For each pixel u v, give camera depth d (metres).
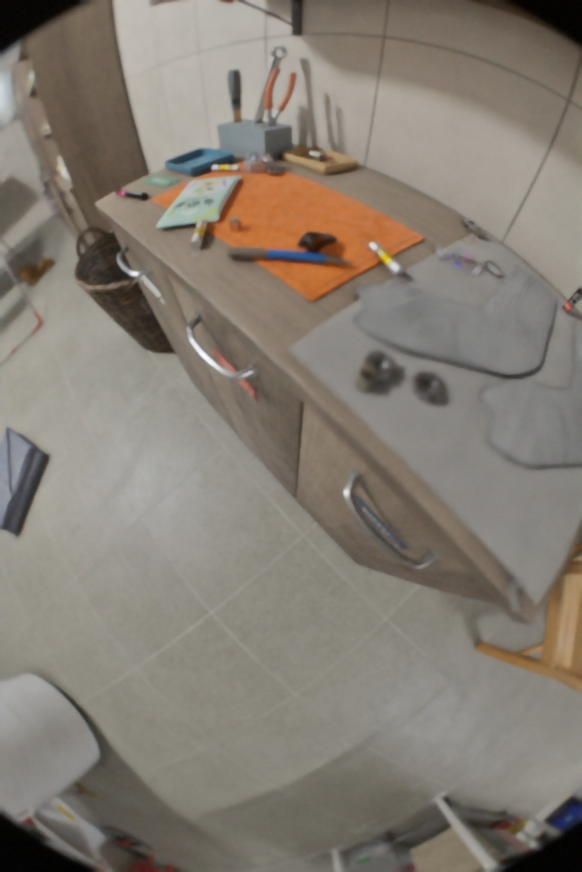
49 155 0.813
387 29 0.119
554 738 0.560
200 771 0.651
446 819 0.418
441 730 0.734
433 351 0.249
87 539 1.012
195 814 0.500
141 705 0.769
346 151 0.421
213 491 1.103
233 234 0.315
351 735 0.757
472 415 0.235
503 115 0.169
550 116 0.114
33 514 1.027
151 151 0.856
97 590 0.941
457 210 0.372
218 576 0.994
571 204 0.203
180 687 0.823
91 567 0.972
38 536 0.994
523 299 0.284
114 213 0.364
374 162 0.406
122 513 1.059
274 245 0.305
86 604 0.913
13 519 0.945
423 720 0.766
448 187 0.349
